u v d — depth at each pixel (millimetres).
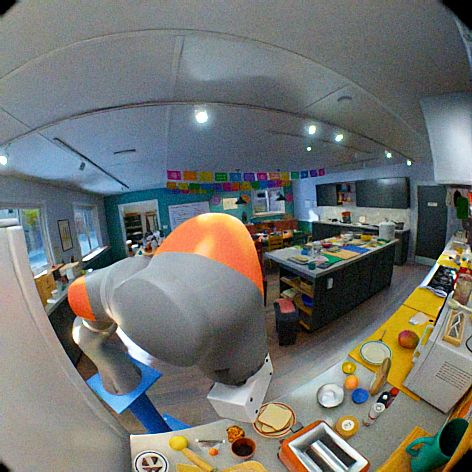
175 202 6505
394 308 2111
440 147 734
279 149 2889
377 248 2320
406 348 620
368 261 2303
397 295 2399
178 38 540
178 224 6645
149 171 3450
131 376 683
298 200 7835
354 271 2181
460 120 454
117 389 622
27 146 945
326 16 355
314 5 305
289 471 258
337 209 5873
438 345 319
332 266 1968
